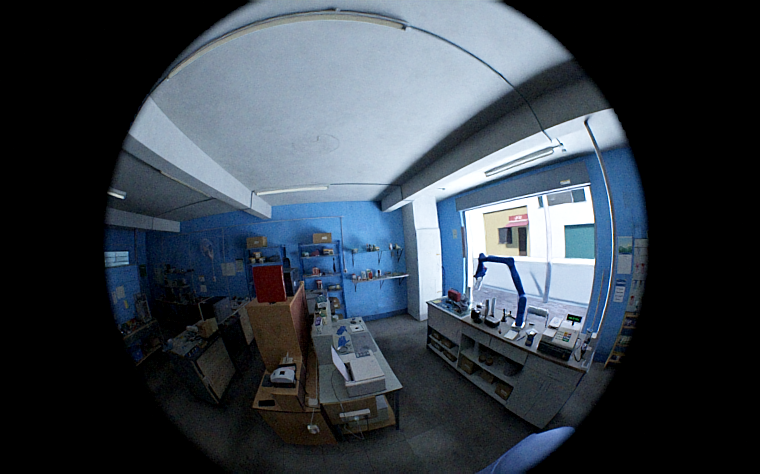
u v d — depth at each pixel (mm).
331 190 2874
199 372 698
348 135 1311
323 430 776
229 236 2968
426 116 1063
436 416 1088
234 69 298
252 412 907
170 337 1349
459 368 1717
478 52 348
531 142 761
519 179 1955
